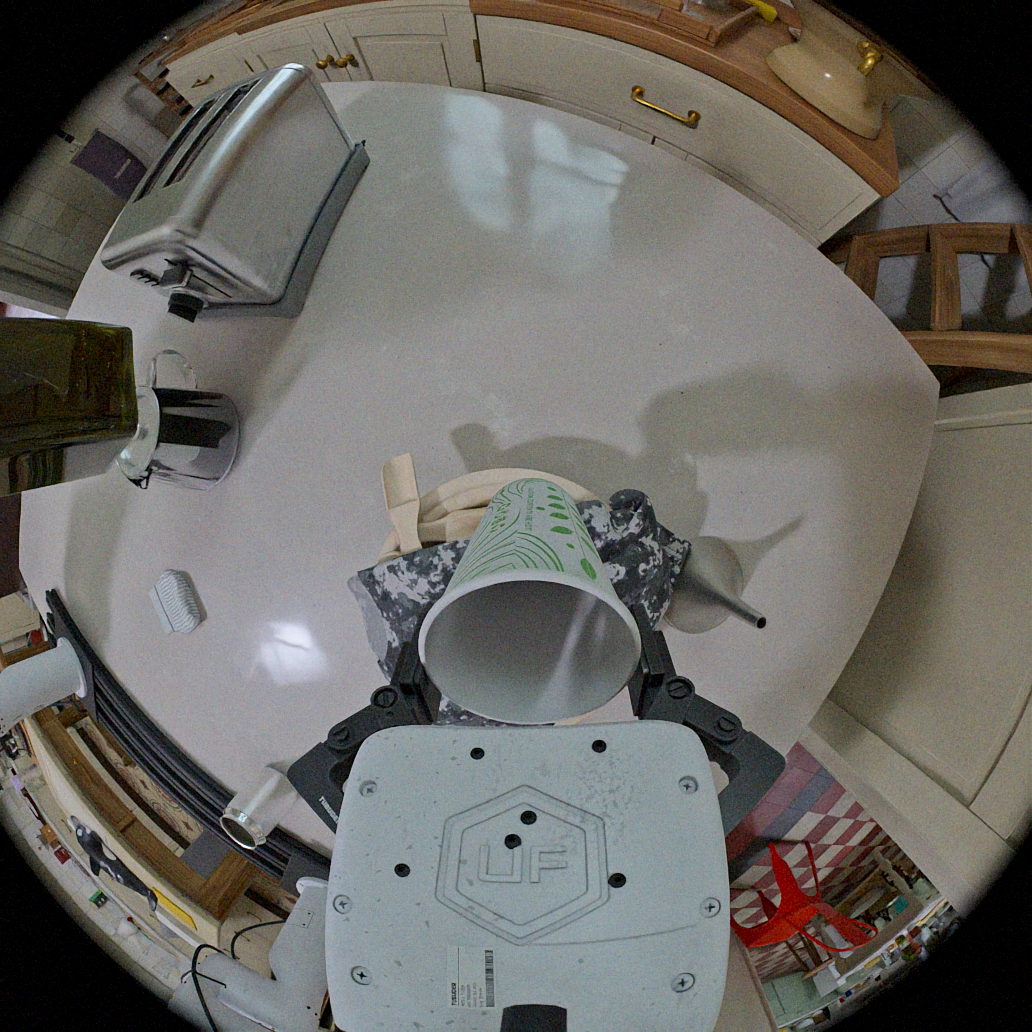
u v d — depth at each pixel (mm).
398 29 276
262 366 372
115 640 413
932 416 345
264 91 152
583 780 84
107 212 798
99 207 719
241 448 380
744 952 833
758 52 183
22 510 414
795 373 354
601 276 355
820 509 363
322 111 225
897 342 340
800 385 354
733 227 342
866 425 353
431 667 143
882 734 333
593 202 347
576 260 354
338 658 392
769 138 289
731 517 368
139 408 261
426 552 288
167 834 1270
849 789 636
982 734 165
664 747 90
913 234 407
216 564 391
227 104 154
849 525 363
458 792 84
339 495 379
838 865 1217
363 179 351
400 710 123
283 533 385
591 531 278
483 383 367
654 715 114
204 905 465
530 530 154
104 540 400
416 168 349
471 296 361
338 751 114
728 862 1208
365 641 390
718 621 338
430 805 80
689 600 339
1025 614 166
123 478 390
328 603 388
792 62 148
